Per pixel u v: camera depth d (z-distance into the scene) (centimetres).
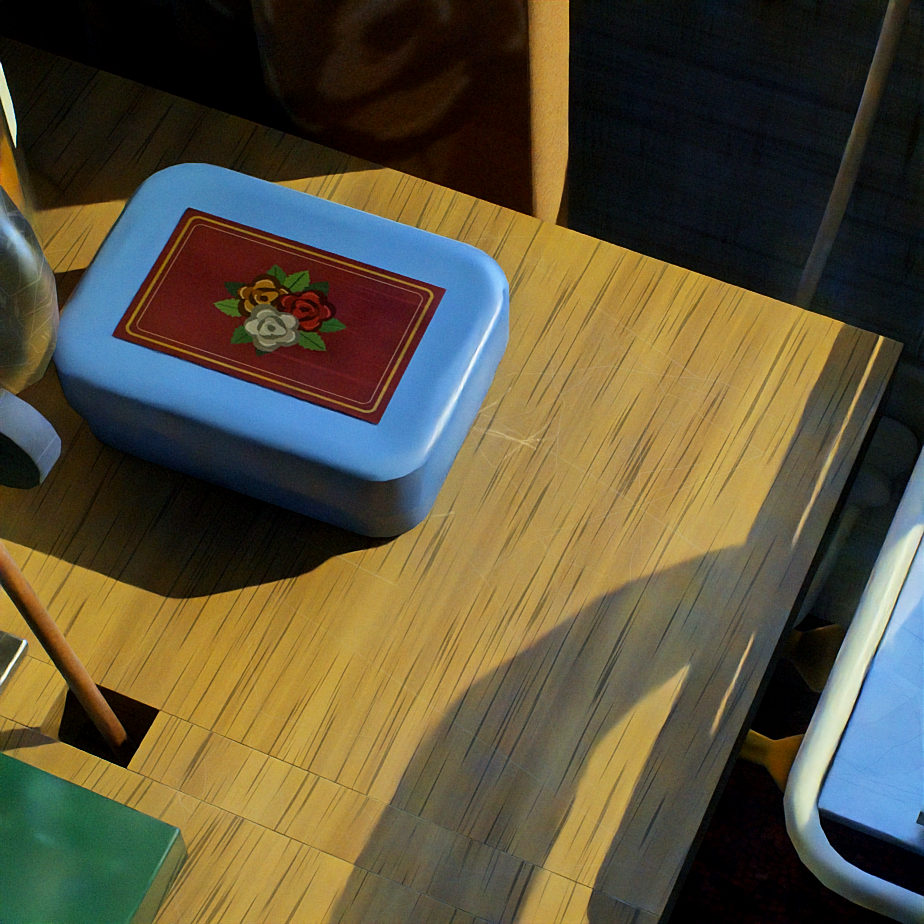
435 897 54.6
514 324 63.4
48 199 66.1
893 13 72.1
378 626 58.5
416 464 56.3
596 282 64.1
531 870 54.9
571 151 108.6
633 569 59.2
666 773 56.2
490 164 75.4
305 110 70.0
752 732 72.6
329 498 57.6
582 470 60.8
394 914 54.4
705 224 108.8
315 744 56.8
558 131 68.1
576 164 109.3
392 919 54.3
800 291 86.0
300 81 68.9
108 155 66.9
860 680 53.5
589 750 56.5
